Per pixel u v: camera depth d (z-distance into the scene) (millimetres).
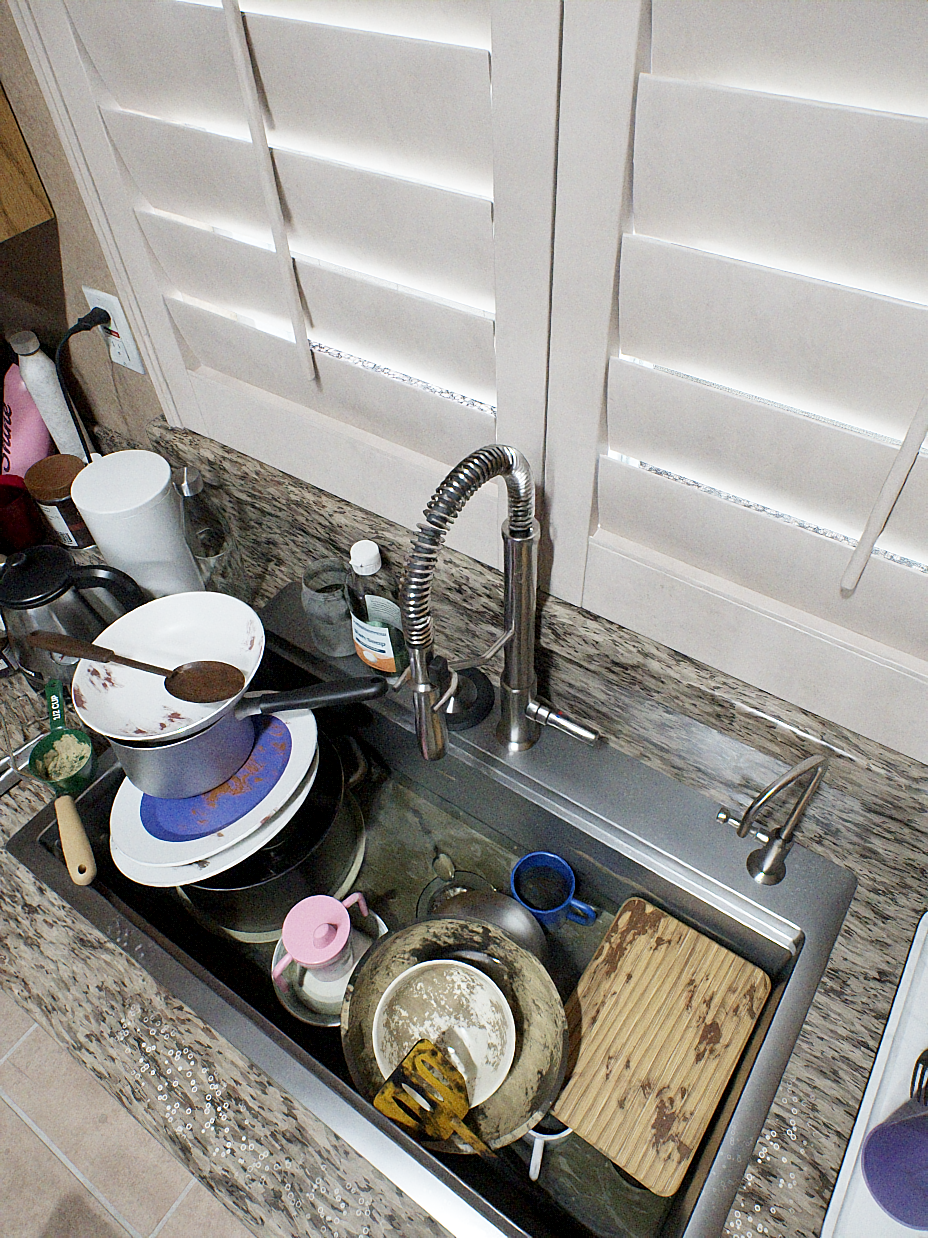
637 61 496
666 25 483
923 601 628
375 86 611
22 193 977
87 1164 1536
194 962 897
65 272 1098
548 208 589
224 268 852
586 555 813
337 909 950
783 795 904
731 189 518
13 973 871
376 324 778
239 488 1085
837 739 759
